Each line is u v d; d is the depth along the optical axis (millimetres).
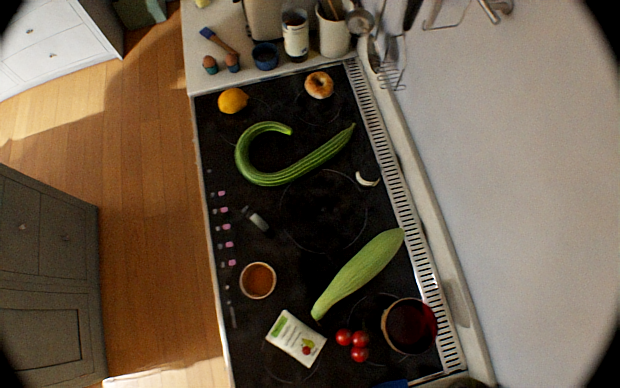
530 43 350
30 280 1198
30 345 1091
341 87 974
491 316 591
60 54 1999
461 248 668
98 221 1826
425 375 704
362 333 693
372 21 787
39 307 1207
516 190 450
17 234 1184
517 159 433
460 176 608
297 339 717
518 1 345
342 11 938
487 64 445
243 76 998
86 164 1959
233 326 760
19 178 1258
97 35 1966
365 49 927
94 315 1574
